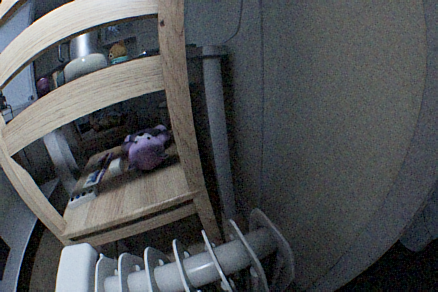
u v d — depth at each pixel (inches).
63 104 4.34
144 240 24.74
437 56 2.06
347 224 9.19
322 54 7.71
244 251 6.61
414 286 9.49
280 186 16.42
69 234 6.79
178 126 9.05
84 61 10.73
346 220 9.25
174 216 12.56
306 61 8.98
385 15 3.44
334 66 7.35
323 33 6.97
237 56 16.69
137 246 23.27
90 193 10.39
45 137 9.21
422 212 14.42
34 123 3.33
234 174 29.94
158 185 12.73
